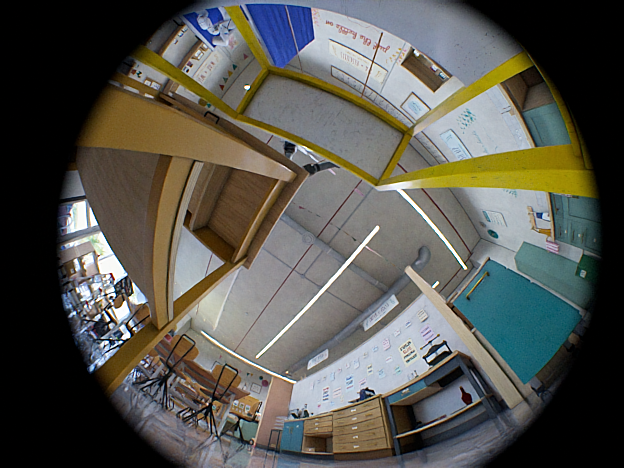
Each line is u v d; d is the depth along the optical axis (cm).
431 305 213.6
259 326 477.9
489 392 60.5
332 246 380.3
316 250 384.1
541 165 5.7
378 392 172.2
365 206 349.7
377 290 418.9
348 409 136.7
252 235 69.9
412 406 117.2
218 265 405.4
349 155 68.0
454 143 190.4
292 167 65.4
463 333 94.5
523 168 7.9
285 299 433.3
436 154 258.5
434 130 204.0
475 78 7.0
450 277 408.2
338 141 66.0
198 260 403.2
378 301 397.5
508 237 233.2
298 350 514.6
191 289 40.3
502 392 35.1
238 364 557.7
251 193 69.0
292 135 62.0
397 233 367.7
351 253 385.2
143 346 16.3
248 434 213.2
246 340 512.5
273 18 47.2
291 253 387.6
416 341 192.4
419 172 33.1
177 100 47.9
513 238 216.7
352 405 137.7
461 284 408.6
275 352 527.4
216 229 74.7
